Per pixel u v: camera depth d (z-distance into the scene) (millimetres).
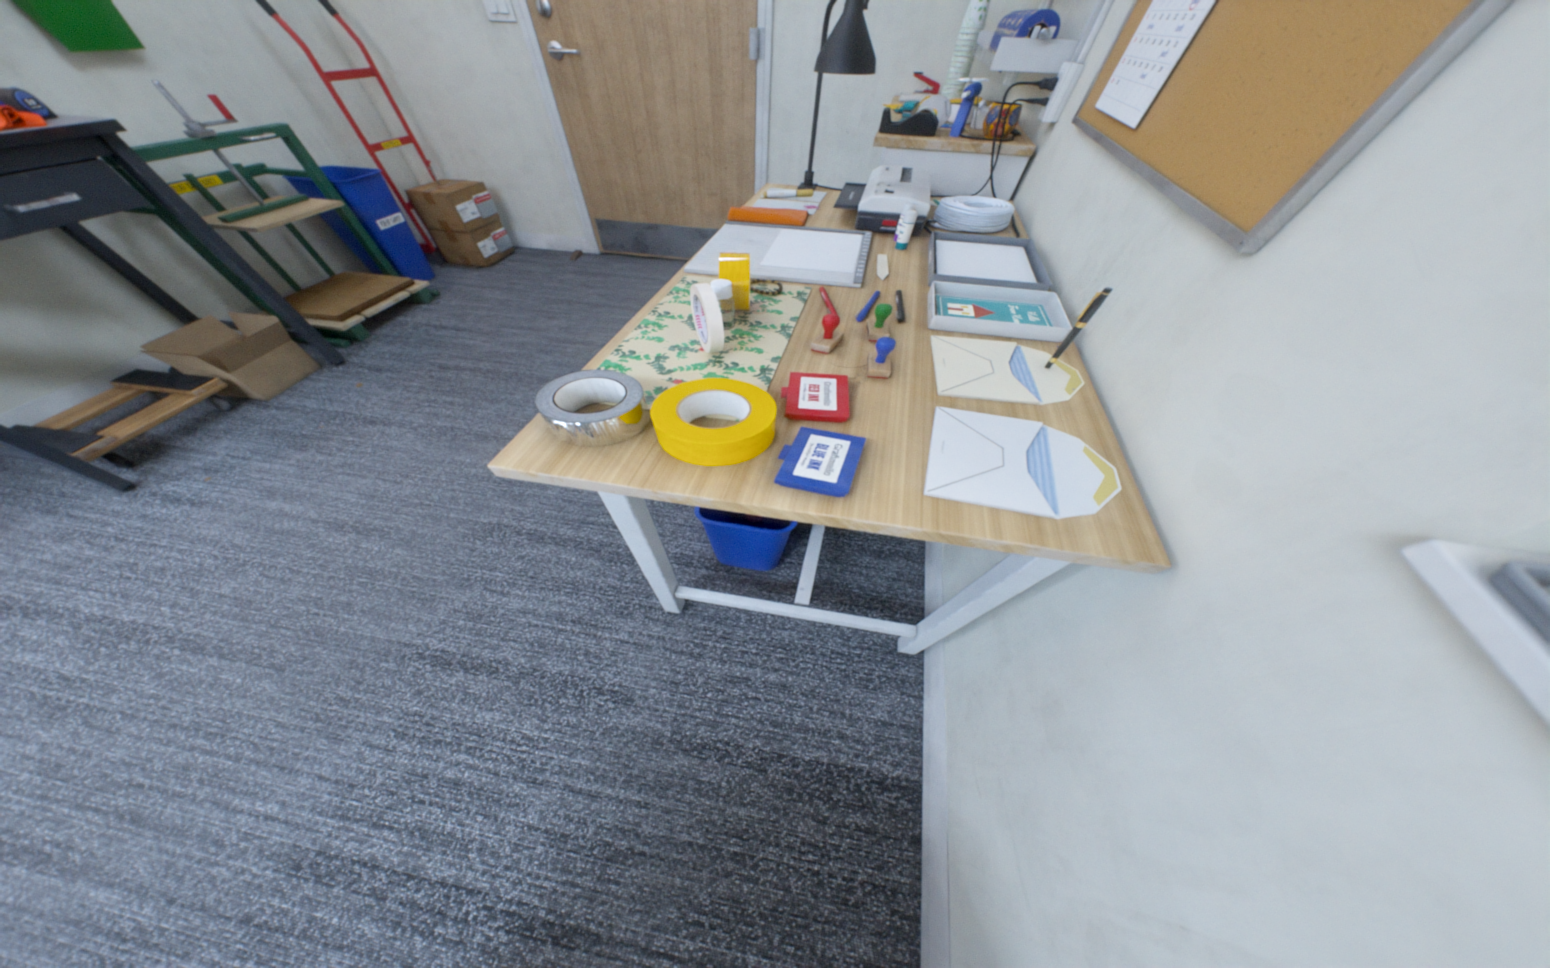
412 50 2046
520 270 2560
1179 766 390
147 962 707
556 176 2413
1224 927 326
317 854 800
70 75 1434
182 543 1244
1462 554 247
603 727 951
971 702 801
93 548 1226
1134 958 387
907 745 941
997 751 679
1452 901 229
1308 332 373
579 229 2651
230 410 1644
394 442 1546
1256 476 387
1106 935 419
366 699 978
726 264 686
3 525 1272
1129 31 815
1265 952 299
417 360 1899
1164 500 480
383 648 1056
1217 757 361
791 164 2170
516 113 2189
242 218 1669
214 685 991
